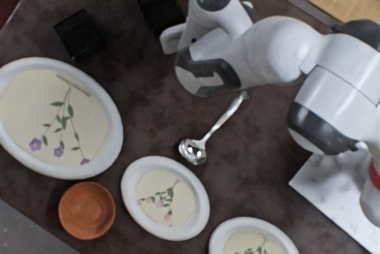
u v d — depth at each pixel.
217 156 2.191
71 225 2.179
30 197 2.222
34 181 2.225
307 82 1.539
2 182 2.231
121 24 2.236
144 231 2.193
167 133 2.206
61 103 2.224
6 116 2.234
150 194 2.189
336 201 2.145
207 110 2.202
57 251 2.964
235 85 1.713
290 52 1.549
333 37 1.549
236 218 2.166
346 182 2.146
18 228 2.981
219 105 2.201
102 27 2.240
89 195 2.197
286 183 2.173
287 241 2.144
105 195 2.180
